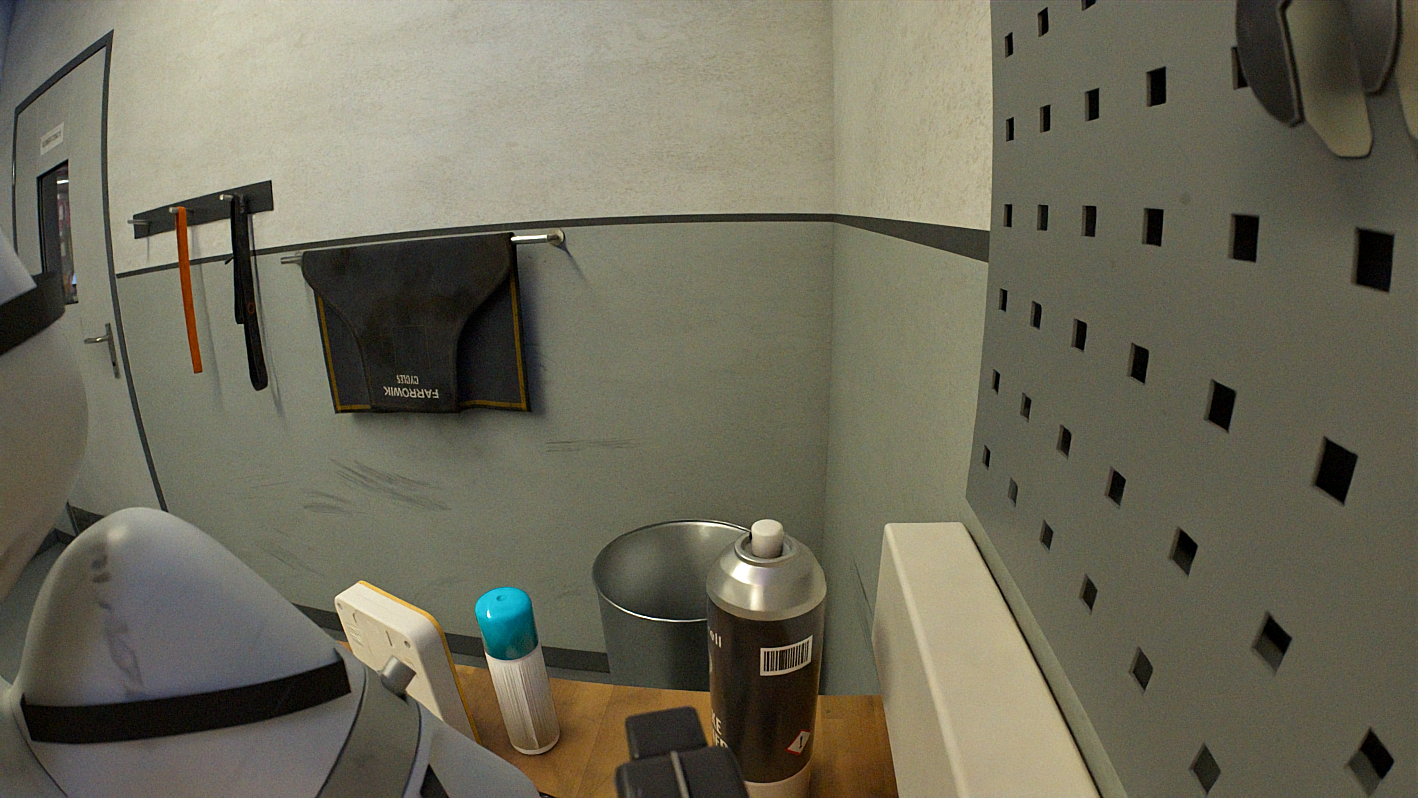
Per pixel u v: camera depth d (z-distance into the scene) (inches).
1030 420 8.92
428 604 65.06
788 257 50.75
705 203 50.03
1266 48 2.70
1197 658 4.35
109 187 53.64
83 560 3.49
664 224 50.79
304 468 61.47
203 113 50.35
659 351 53.99
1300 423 3.38
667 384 54.79
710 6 45.21
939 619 10.18
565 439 57.20
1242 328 4.10
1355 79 2.38
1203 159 4.43
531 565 61.81
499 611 13.98
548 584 62.32
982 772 6.85
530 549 61.22
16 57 47.85
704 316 52.77
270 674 4.42
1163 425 5.34
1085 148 6.76
